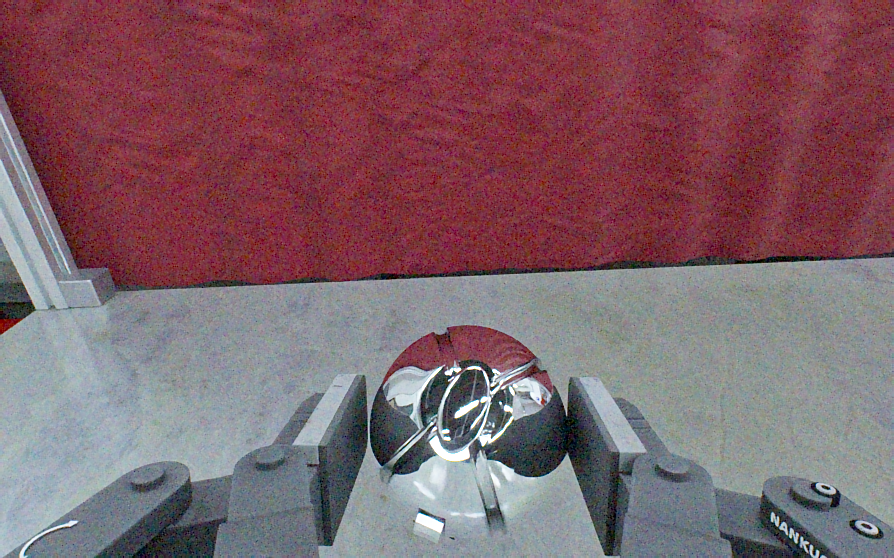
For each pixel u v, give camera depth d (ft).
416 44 1.659
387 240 2.003
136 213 1.937
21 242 1.840
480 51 1.680
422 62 1.685
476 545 0.976
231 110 1.745
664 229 1.965
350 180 1.868
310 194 1.894
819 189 1.888
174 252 2.007
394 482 0.355
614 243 2.020
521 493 0.341
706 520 0.231
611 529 0.304
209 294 1.990
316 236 1.978
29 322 1.865
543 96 1.732
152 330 1.766
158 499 0.251
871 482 1.056
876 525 0.226
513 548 0.967
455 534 0.374
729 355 1.466
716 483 1.074
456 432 0.322
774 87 1.722
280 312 1.832
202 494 0.280
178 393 1.444
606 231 1.981
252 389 1.443
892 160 1.815
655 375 1.403
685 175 1.856
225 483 0.290
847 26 1.648
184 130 1.820
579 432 0.376
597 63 1.671
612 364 1.457
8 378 1.555
